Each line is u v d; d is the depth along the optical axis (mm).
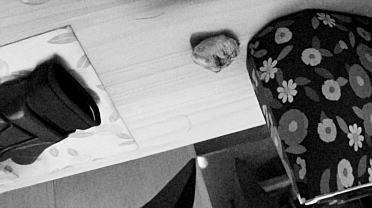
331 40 231
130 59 246
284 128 218
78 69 238
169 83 285
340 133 207
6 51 204
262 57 248
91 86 259
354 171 207
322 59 222
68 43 214
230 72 295
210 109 343
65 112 234
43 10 188
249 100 349
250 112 373
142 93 287
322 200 198
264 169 3495
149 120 330
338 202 203
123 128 328
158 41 237
